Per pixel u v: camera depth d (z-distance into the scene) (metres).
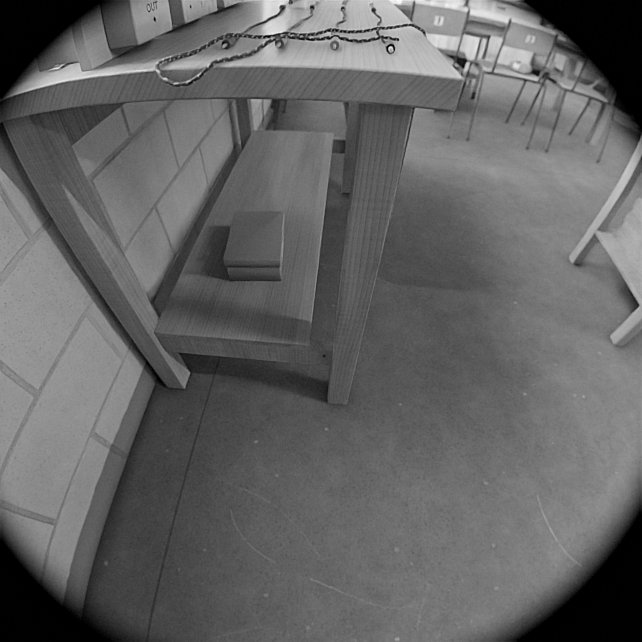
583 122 2.707
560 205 1.724
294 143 1.451
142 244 0.894
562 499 0.818
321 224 1.079
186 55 0.341
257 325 0.821
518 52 3.365
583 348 1.130
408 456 0.905
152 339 0.806
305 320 0.833
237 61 0.320
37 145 0.416
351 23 0.500
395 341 1.144
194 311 0.847
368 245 0.517
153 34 0.376
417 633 0.647
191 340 0.817
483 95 2.907
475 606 0.675
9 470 0.491
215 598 0.691
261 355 0.843
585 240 1.328
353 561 0.747
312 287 0.904
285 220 1.090
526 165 2.007
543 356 1.109
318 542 0.773
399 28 0.486
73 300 0.648
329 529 0.792
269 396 1.013
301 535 0.783
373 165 0.415
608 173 2.049
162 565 0.728
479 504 0.823
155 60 0.341
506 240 1.505
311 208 1.134
